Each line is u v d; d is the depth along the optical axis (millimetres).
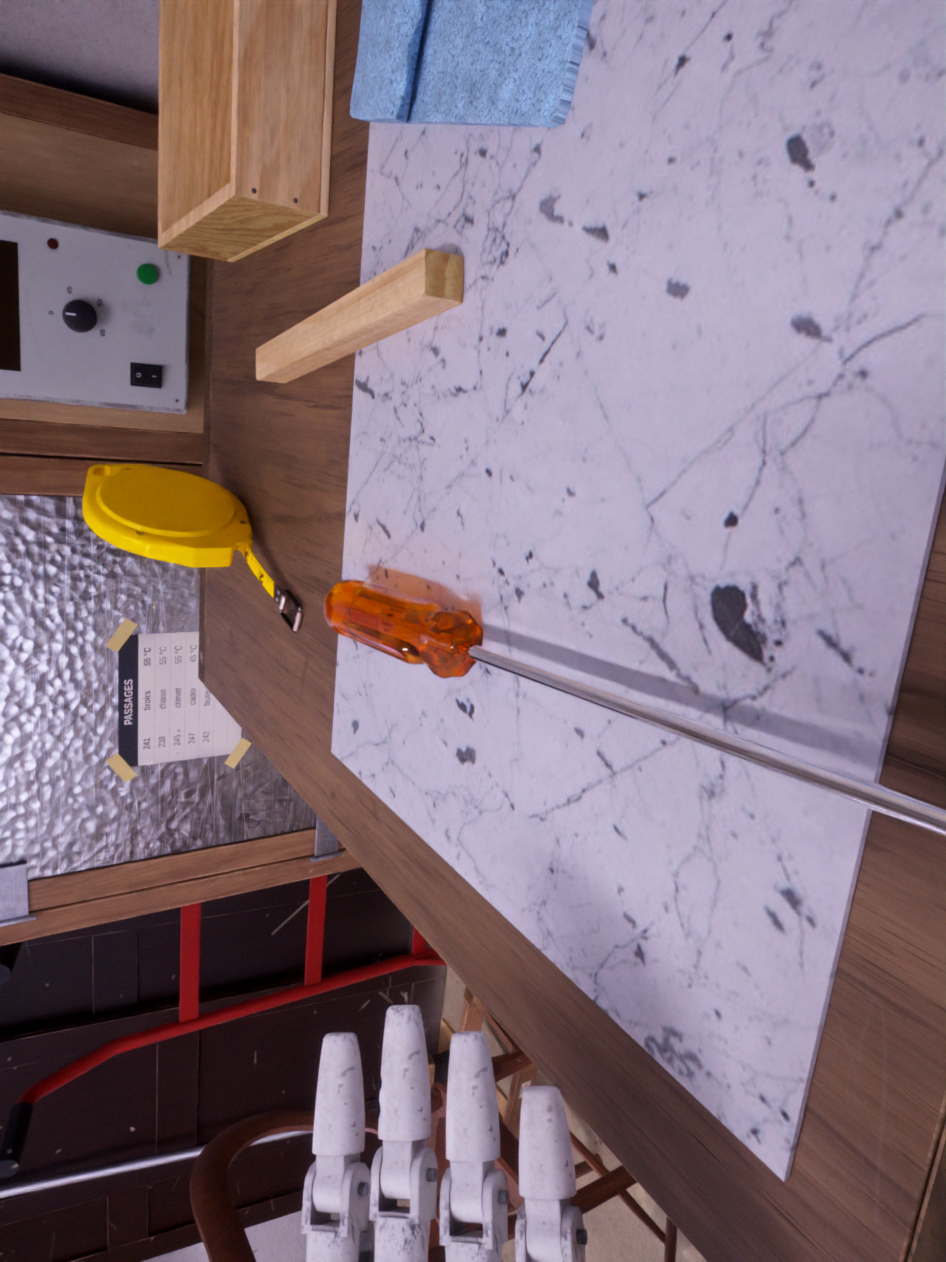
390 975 2317
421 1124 222
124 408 965
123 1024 2017
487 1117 216
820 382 197
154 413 1057
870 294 185
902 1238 191
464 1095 218
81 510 1046
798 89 198
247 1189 2363
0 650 1036
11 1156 1270
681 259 231
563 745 285
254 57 403
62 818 1127
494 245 307
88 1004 2018
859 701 192
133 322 945
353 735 433
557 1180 203
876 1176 196
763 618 213
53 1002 1980
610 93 252
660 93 235
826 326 195
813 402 199
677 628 239
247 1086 2224
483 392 317
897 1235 192
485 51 298
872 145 183
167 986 2094
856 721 193
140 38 846
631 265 248
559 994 298
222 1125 2221
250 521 569
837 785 181
